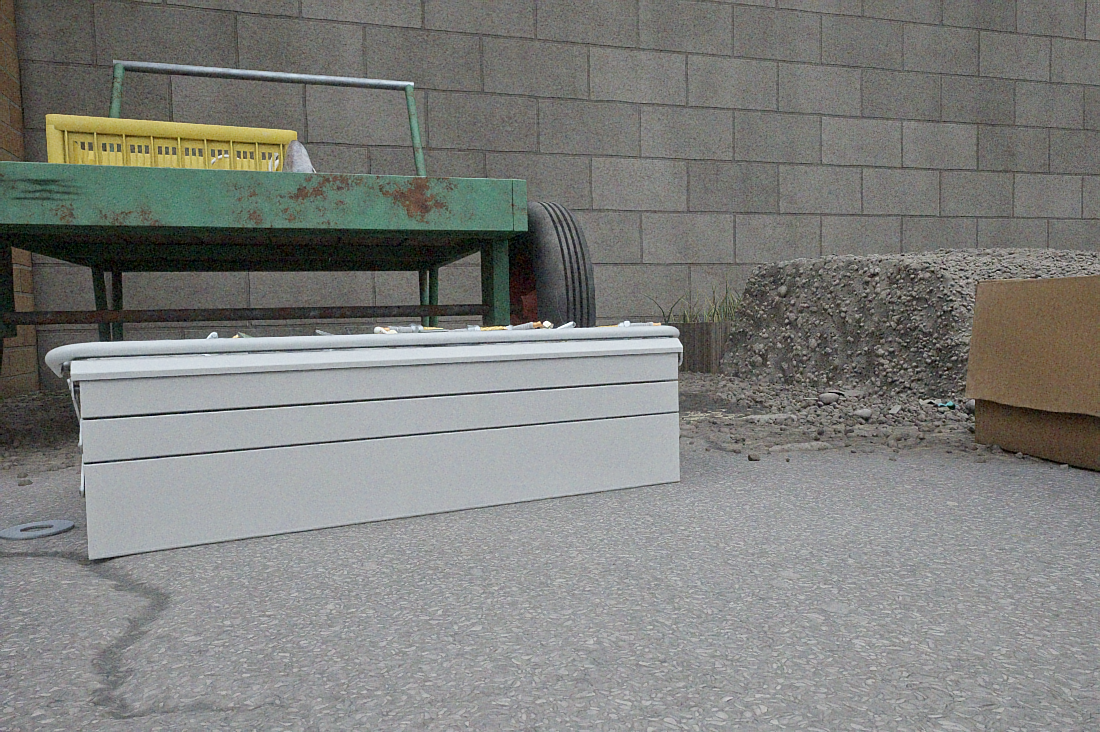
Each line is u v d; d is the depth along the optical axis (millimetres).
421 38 2679
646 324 851
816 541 613
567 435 783
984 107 3420
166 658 427
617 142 2912
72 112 2377
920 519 672
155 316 1282
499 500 754
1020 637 428
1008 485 797
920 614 463
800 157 3152
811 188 3174
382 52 2642
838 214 3218
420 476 720
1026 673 386
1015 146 3480
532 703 366
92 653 443
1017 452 969
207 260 1981
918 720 344
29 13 2334
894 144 3287
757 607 478
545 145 2828
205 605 506
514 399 757
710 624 454
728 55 3036
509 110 2783
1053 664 396
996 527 643
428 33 2686
